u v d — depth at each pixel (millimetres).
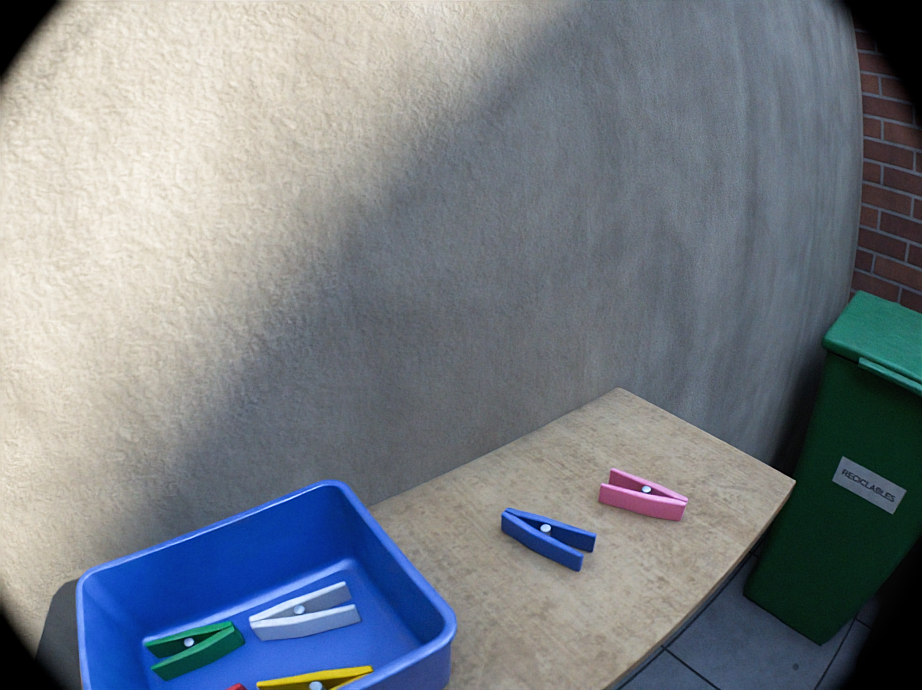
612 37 291
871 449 666
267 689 168
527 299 329
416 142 246
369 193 243
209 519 251
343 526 254
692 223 419
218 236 208
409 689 159
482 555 267
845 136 746
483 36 241
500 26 244
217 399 234
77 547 202
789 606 915
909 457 574
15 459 168
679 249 418
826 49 580
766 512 254
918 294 883
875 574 652
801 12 479
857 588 701
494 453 358
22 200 141
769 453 959
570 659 192
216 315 220
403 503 315
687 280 443
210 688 171
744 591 1097
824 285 845
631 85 317
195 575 208
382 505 314
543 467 337
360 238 250
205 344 221
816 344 944
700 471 306
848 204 866
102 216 170
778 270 606
